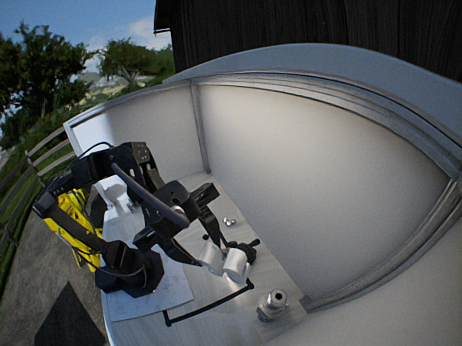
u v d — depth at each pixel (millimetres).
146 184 198
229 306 408
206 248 243
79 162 155
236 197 693
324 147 216
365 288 160
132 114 606
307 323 264
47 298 616
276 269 491
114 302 382
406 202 109
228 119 491
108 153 176
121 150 174
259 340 314
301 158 273
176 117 720
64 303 692
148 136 708
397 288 80
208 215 234
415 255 78
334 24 229
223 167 713
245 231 627
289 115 258
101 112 522
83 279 983
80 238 295
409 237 100
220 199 780
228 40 764
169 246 207
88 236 323
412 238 89
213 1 615
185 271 506
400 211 119
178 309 400
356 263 205
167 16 1826
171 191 142
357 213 191
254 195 519
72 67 6411
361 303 142
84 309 743
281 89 214
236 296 432
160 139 748
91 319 692
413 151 87
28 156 1737
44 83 3521
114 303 379
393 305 63
